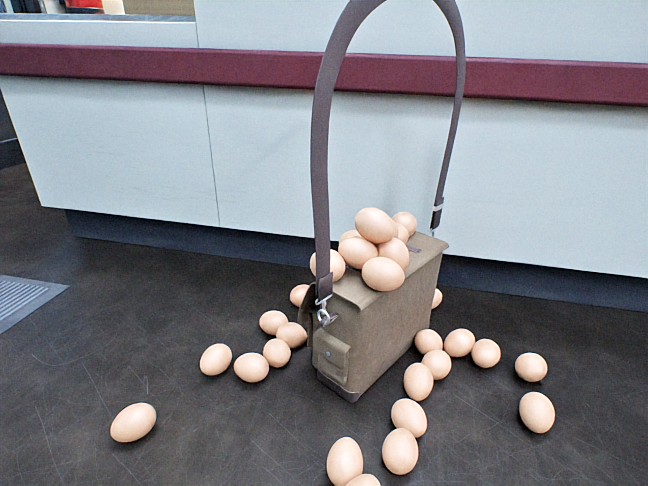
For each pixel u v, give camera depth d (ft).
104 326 2.306
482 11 1.883
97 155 2.747
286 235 2.877
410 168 2.317
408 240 2.047
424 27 1.966
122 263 2.958
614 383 2.007
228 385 1.935
